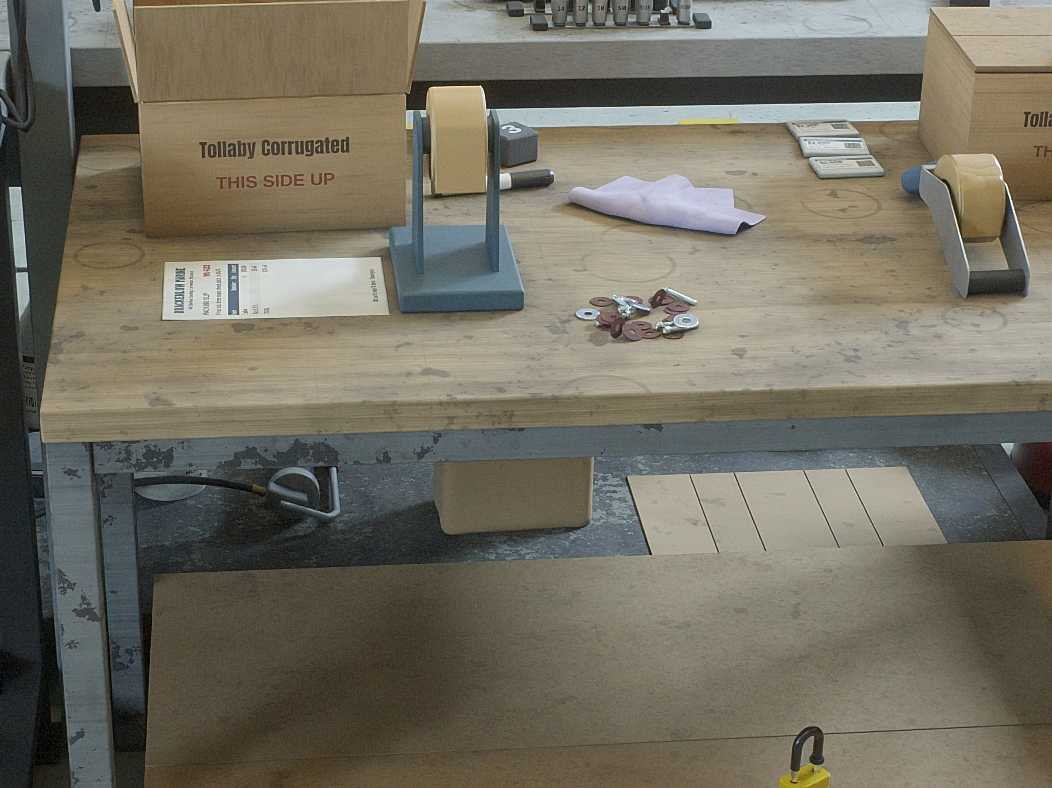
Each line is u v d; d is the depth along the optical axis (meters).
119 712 2.959
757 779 2.571
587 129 2.742
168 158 2.389
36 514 3.178
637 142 2.707
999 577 2.968
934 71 2.666
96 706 2.245
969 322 2.282
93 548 2.169
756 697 2.714
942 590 2.936
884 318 2.286
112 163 2.611
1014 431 2.229
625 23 2.757
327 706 2.678
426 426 2.118
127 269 2.351
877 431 2.212
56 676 3.138
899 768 2.595
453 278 2.294
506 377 2.151
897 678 2.756
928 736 2.652
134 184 2.556
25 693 2.853
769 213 2.522
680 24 2.764
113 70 2.672
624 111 5.176
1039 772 2.595
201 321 2.245
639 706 2.692
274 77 2.362
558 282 2.346
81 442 2.120
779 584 2.941
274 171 2.414
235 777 2.553
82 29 2.711
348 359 2.178
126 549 2.857
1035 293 2.348
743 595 2.915
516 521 3.219
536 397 2.119
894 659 2.793
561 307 2.292
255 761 2.583
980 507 3.320
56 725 3.027
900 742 2.640
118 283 2.320
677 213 2.470
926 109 2.704
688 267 2.387
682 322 2.245
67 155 2.632
